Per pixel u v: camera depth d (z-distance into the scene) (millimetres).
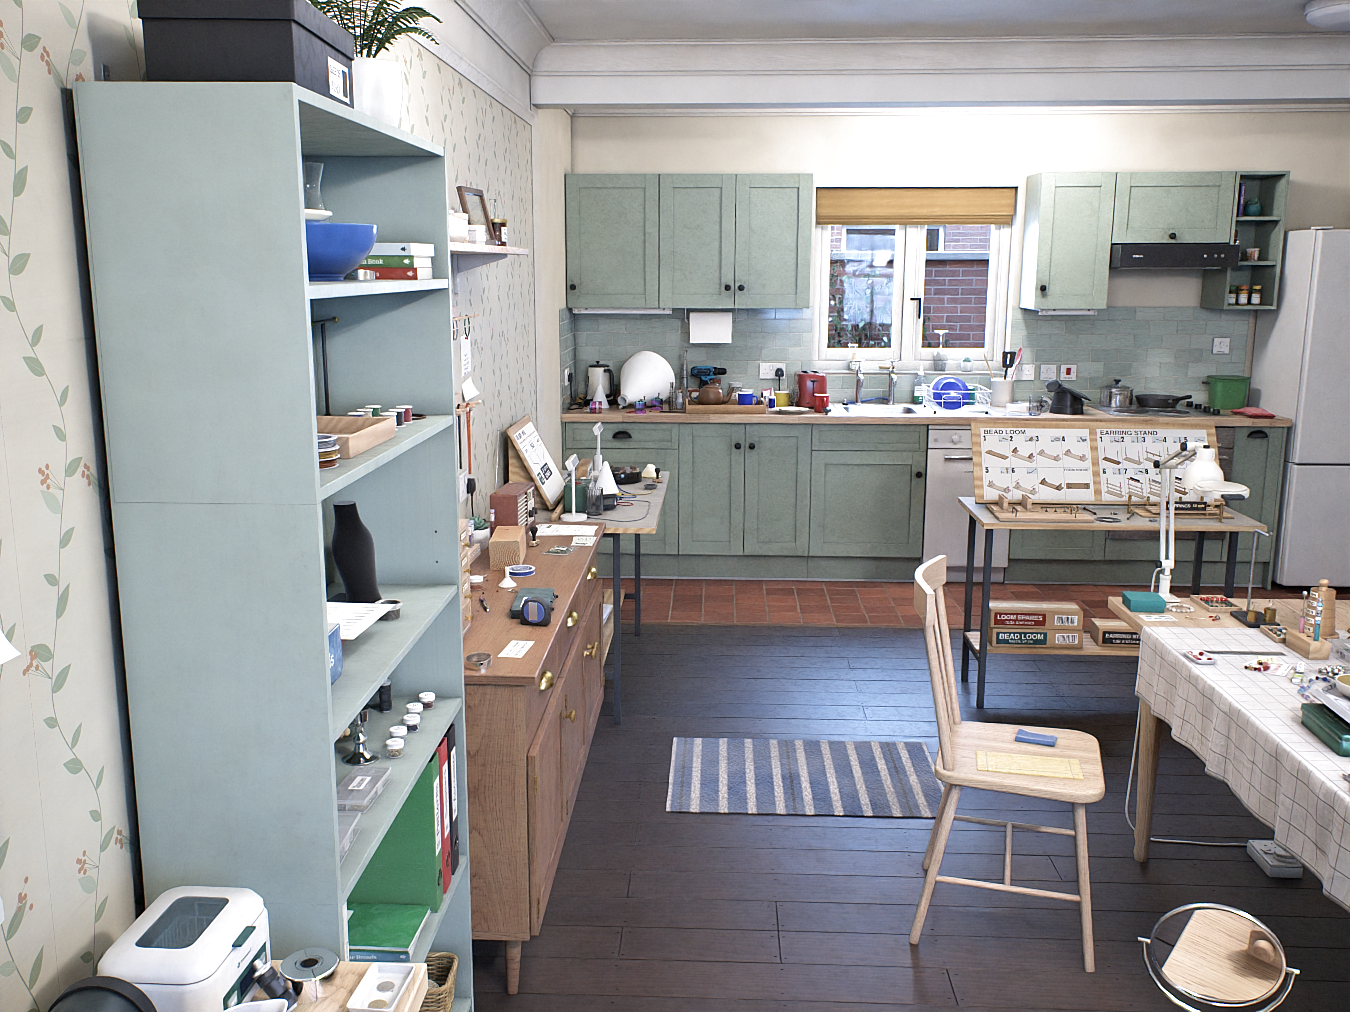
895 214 6700
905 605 6079
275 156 1533
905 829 3667
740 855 3503
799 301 6461
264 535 1630
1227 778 2651
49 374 1517
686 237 6431
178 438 1609
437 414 2441
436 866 2379
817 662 5203
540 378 5577
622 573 6593
